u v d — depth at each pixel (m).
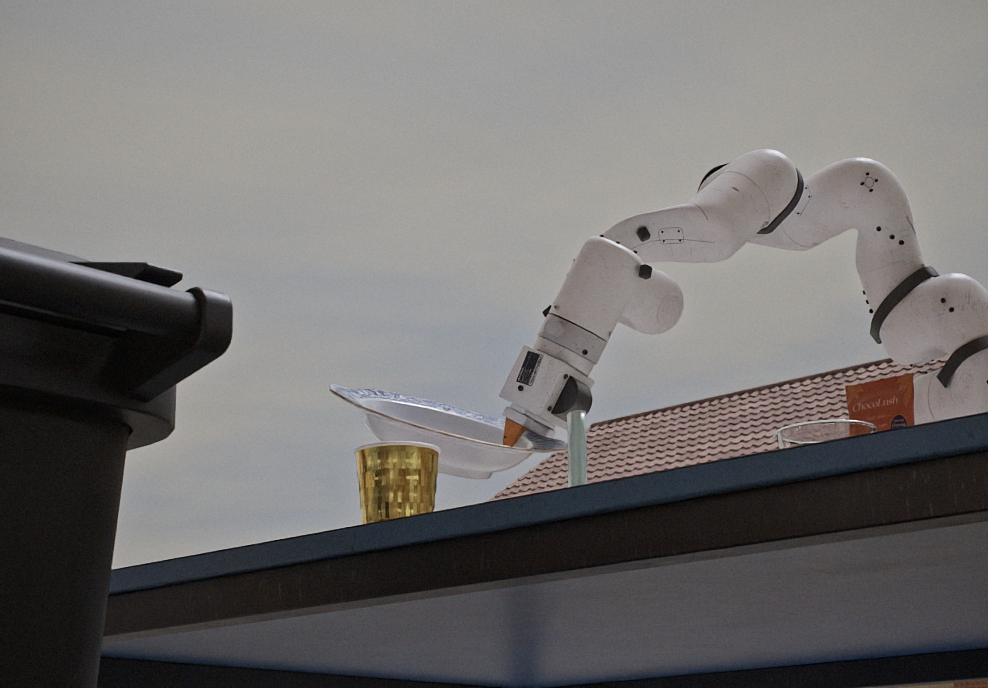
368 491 1.547
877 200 2.212
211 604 1.506
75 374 1.088
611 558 1.235
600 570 1.262
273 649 2.078
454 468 1.887
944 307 2.158
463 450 1.853
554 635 1.993
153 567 1.551
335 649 2.091
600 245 1.986
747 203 2.138
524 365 1.985
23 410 1.090
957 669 2.245
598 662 2.309
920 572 1.565
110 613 1.594
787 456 1.144
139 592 1.573
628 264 1.983
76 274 1.009
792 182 2.185
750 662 2.350
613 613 1.808
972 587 1.669
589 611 1.788
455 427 2.032
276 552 1.449
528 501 1.281
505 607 1.744
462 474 1.894
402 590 1.361
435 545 1.347
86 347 1.098
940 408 2.188
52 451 1.101
